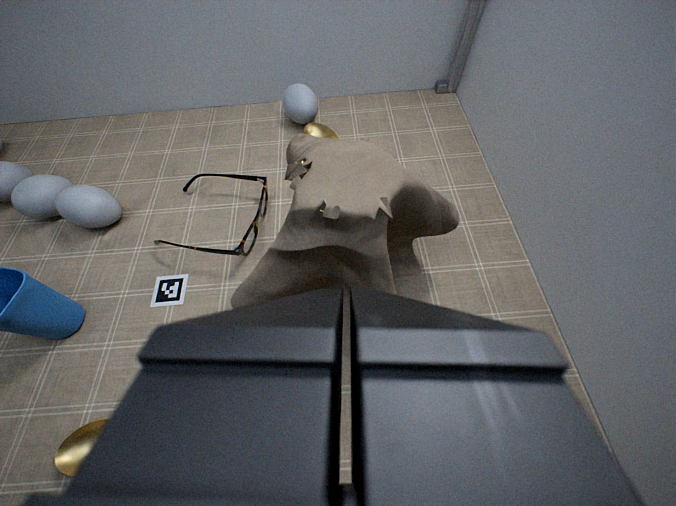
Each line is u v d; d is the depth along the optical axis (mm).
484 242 419
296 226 236
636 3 241
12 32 471
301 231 236
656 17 227
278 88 578
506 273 394
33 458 316
